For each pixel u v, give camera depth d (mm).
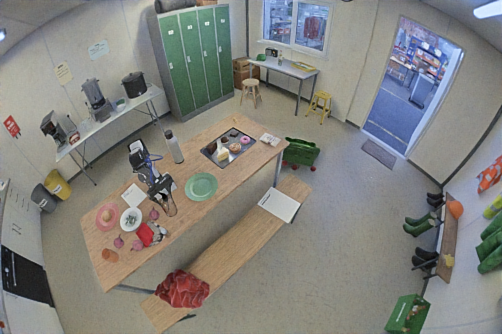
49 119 1254
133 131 2791
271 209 1440
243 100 3392
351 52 2121
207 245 1701
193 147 1509
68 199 1958
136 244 906
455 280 742
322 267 1525
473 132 1191
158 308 931
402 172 2229
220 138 1531
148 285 1393
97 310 1102
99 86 1916
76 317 959
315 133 2756
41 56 965
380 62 1913
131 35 1834
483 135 1041
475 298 375
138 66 2221
